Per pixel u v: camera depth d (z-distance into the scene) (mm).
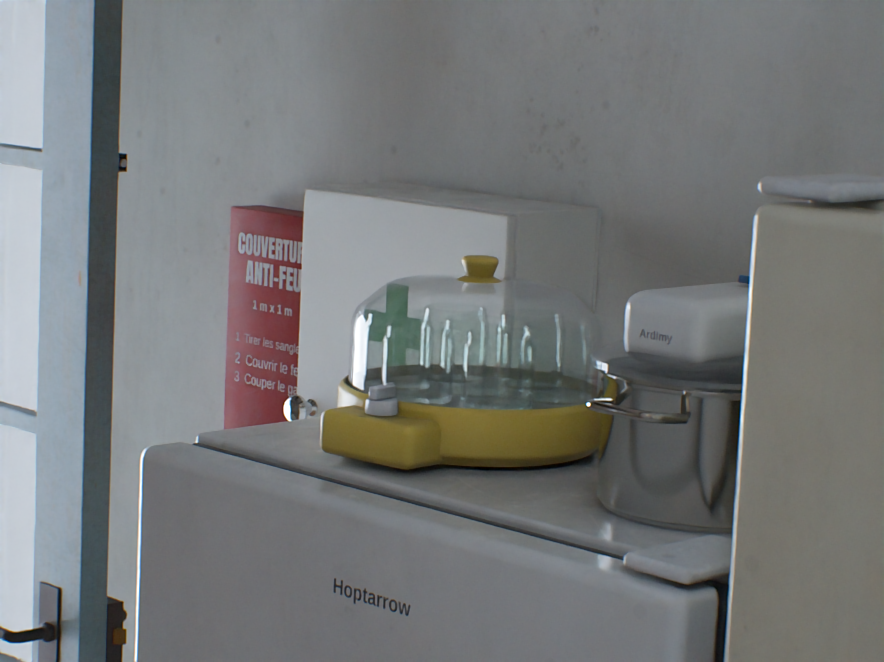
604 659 1583
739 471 1490
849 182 1455
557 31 2464
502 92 2527
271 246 2741
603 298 2443
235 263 2791
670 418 1668
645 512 1710
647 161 2387
